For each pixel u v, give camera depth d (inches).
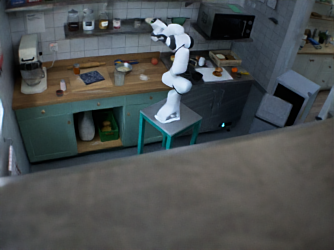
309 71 179.50
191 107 126.02
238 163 8.78
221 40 117.61
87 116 119.28
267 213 7.48
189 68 126.78
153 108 100.72
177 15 120.82
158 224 6.87
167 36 91.09
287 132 10.28
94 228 6.54
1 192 6.80
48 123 105.65
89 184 7.49
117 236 6.48
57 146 114.73
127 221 6.82
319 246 6.77
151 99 114.60
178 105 95.73
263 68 181.14
